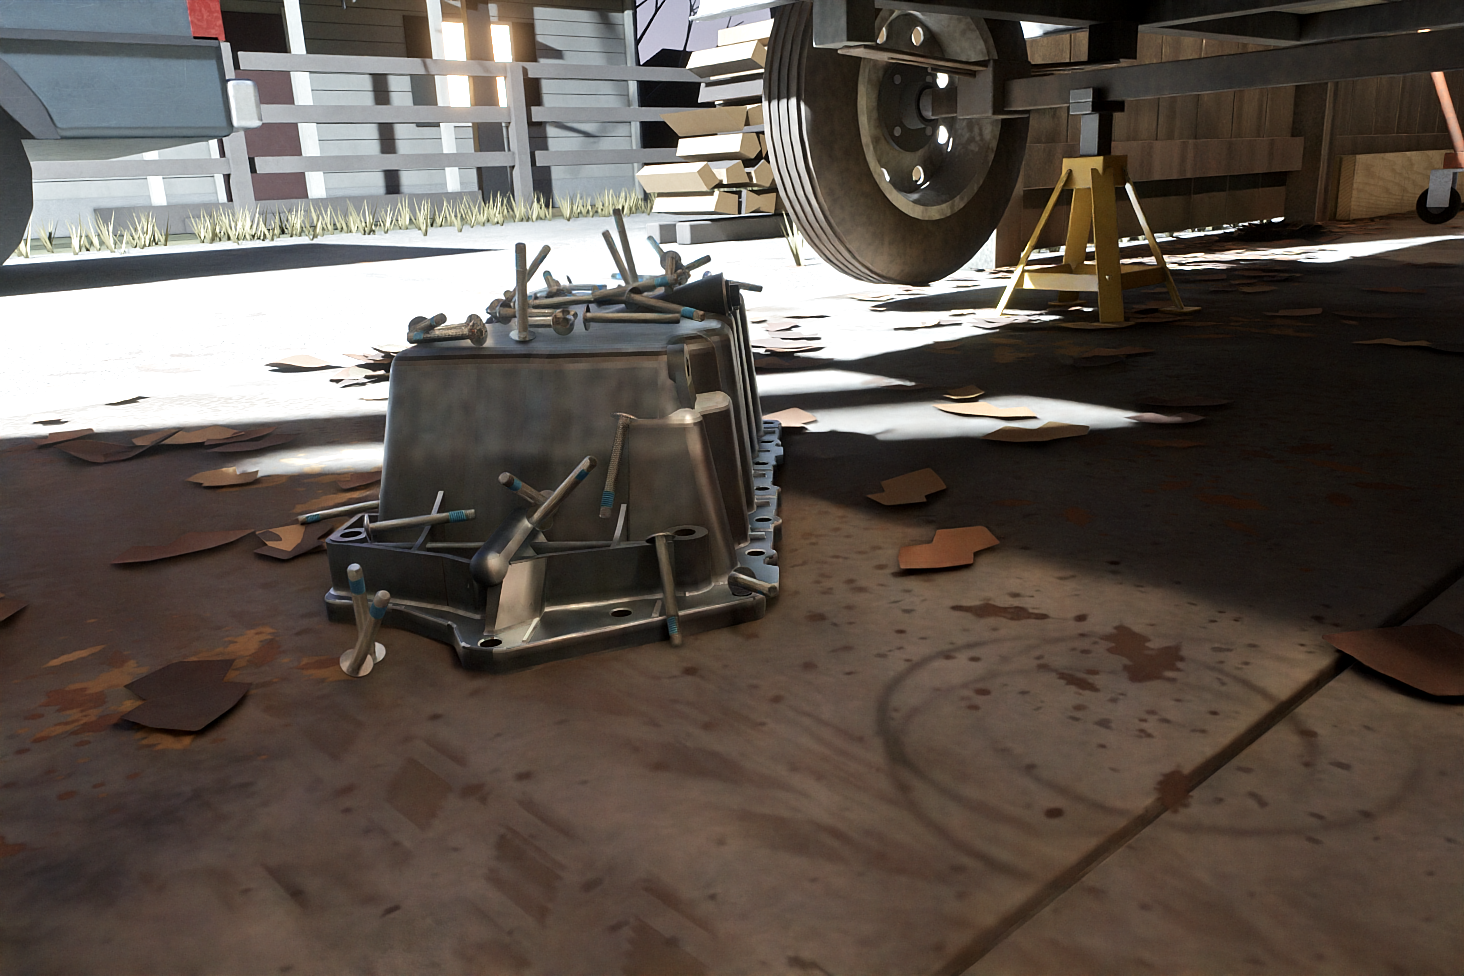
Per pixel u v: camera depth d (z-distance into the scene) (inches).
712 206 175.39
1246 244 97.51
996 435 31.83
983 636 18.59
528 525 20.47
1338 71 45.36
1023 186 86.85
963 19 62.71
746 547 22.19
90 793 14.90
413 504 21.46
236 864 13.17
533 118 380.94
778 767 14.76
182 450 35.44
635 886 12.40
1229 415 33.59
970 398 37.82
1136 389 38.03
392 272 146.57
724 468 21.82
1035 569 21.55
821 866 12.61
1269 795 13.59
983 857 12.63
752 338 54.31
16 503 29.93
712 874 12.56
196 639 19.86
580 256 161.64
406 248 209.66
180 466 33.28
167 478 31.89
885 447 31.64
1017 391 38.63
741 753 15.17
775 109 57.23
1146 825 13.50
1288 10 78.35
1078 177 54.82
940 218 64.06
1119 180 54.87
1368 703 15.74
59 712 17.37
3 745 16.38
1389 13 76.48
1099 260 53.23
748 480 24.35
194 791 14.83
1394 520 23.42
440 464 21.49
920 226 62.78
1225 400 34.89
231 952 11.62
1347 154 126.89
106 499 29.91
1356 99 129.36
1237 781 13.93
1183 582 20.54
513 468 21.24
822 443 32.46
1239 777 14.02
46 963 11.58
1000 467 28.97
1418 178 133.74
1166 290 64.97
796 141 56.82
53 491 31.02
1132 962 10.87
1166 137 102.64
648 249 170.94
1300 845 12.58
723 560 20.35
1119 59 64.36
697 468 20.59
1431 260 76.46
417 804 14.28
